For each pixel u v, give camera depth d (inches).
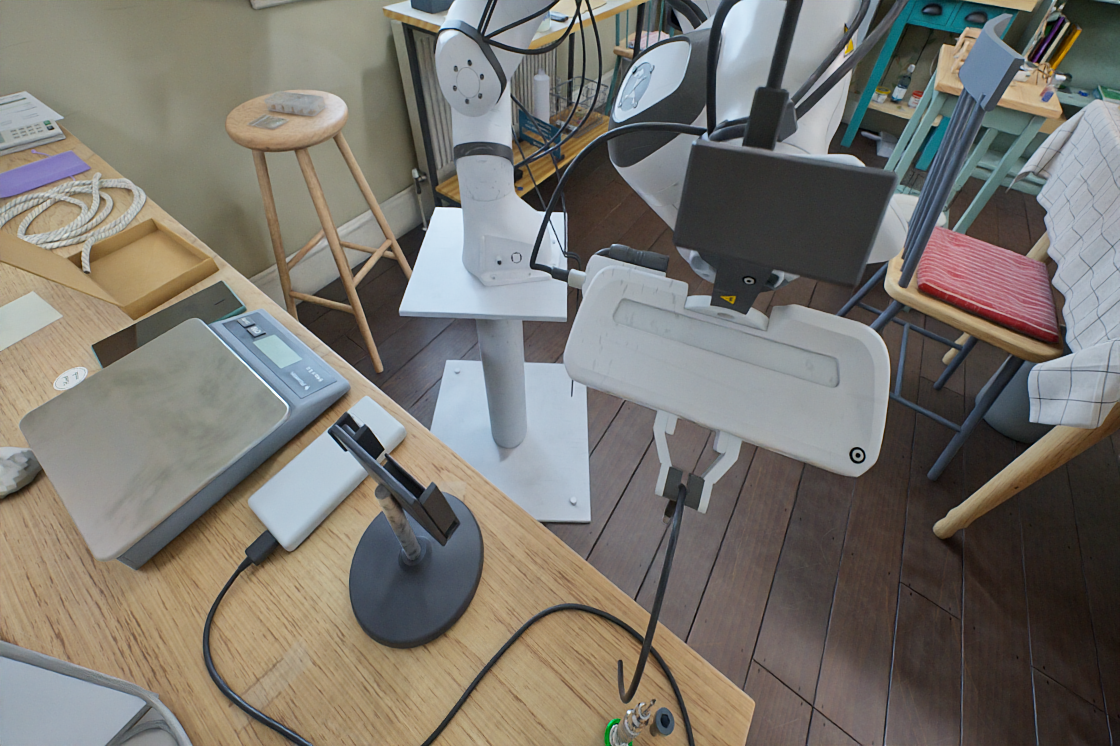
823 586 43.80
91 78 40.61
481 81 23.54
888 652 40.39
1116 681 39.71
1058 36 85.50
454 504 15.14
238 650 12.63
